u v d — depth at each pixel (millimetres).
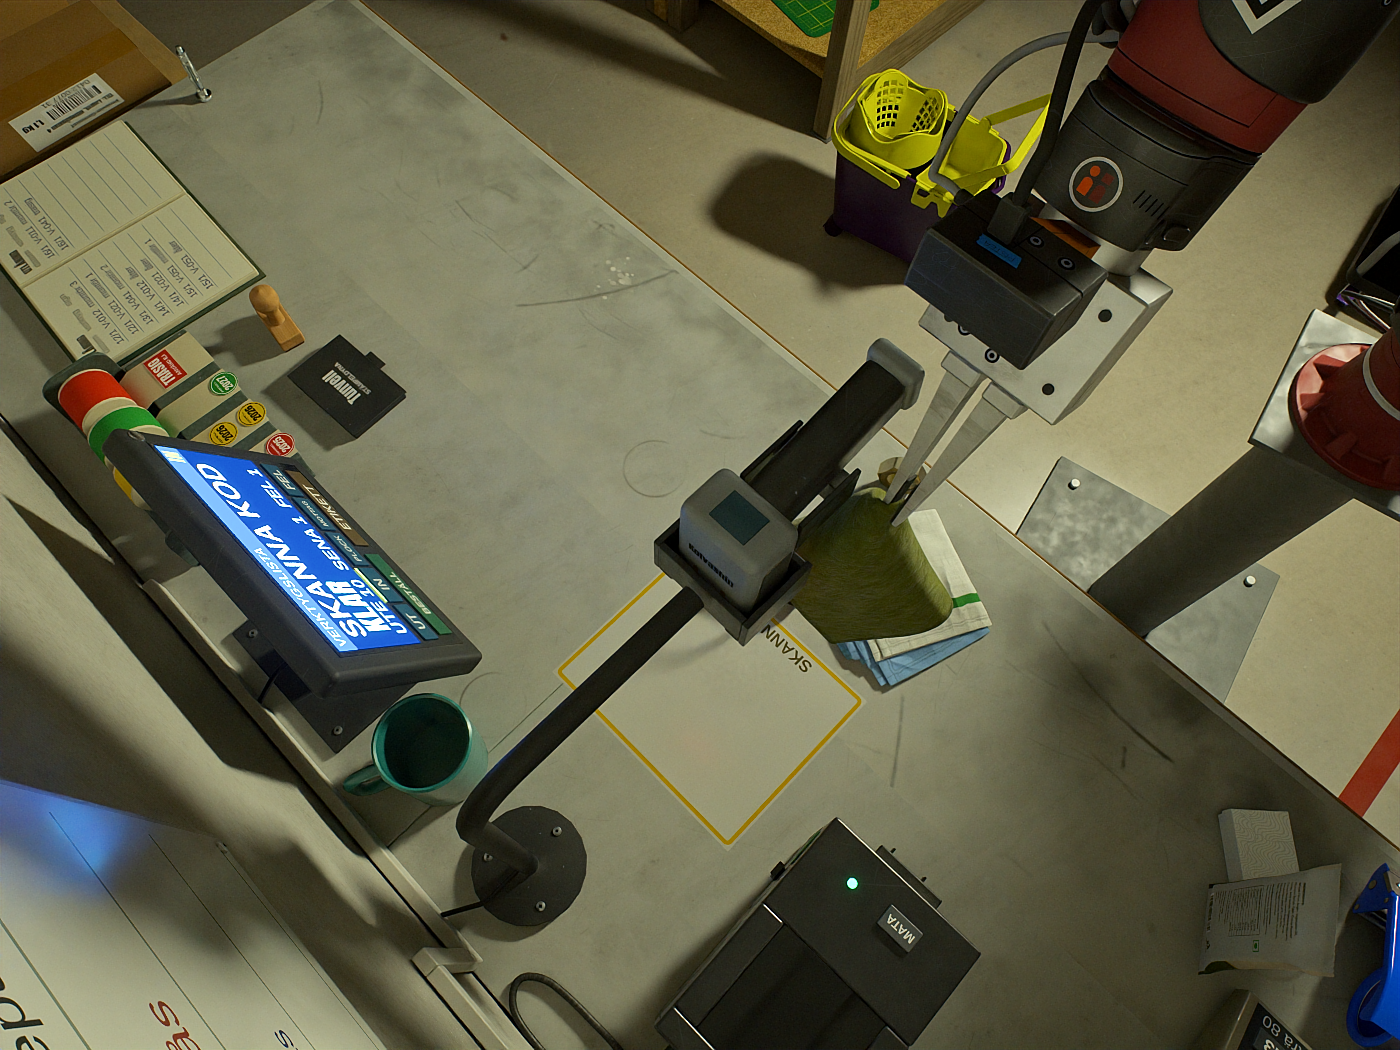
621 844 854
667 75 2452
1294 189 2354
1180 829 871
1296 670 1872
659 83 2440
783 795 874
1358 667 1877
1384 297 2121
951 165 2130
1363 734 1825
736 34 2515
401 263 1096
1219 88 407
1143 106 411
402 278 1088
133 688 598
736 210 2285
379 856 817
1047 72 2489
